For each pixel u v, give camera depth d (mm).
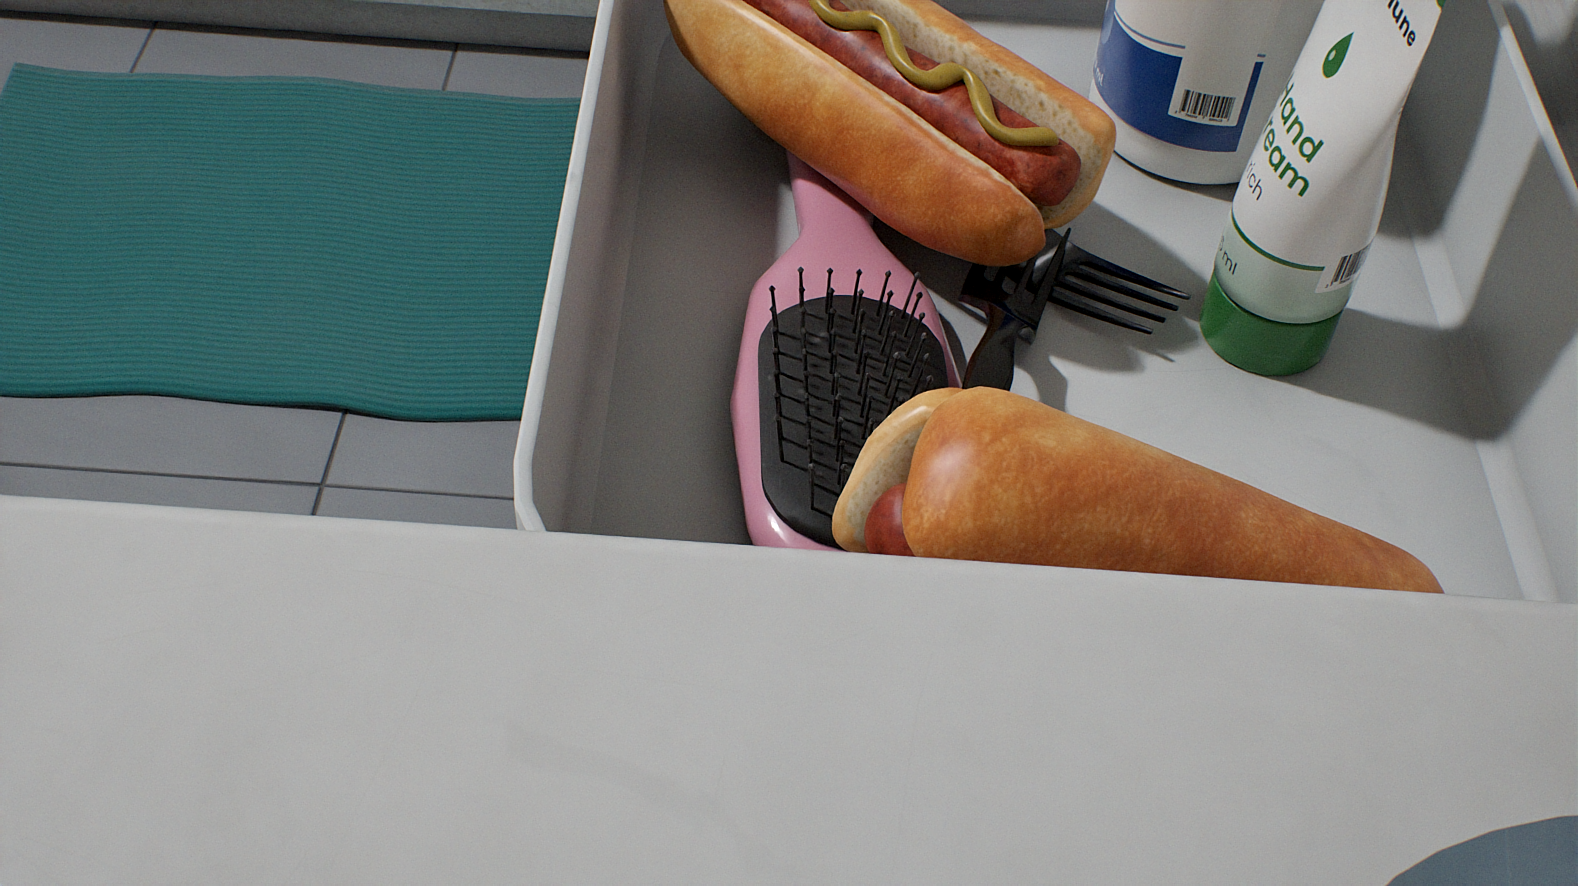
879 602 237
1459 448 493
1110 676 230
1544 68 559
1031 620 236
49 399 1387
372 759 217
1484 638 237
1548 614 240
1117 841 214
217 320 1446
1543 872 159
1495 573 463
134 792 213
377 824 211
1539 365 470
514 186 1578
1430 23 405
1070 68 606
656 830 212
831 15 512
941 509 342
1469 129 527
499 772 217
